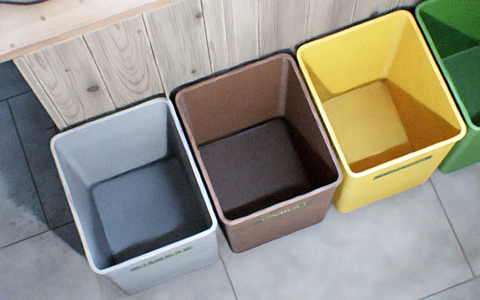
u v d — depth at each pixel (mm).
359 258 2405
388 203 2447
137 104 2128
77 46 1748
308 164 2383
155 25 1789
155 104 2103
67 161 2192
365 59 2343
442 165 2419
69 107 1999
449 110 2104
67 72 1836
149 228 2433
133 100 2097
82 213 2117
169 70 2015
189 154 2054
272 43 2091
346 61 2306
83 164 2284
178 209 2447
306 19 2036
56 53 1743
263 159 2484
